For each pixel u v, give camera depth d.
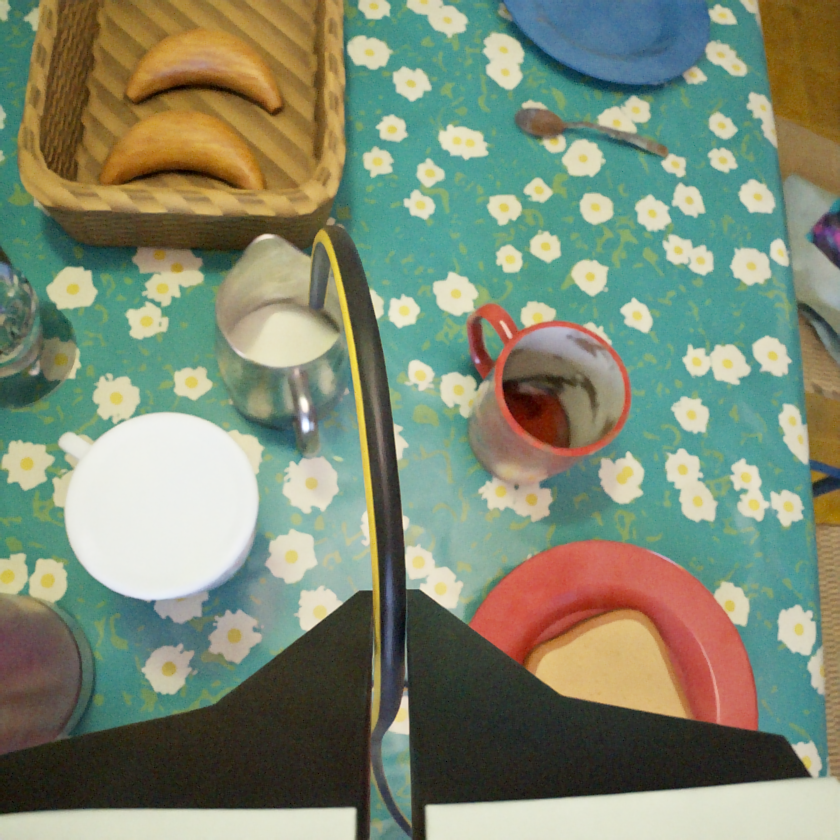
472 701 0.080
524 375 0.483
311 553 0.440
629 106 0.596
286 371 0.371
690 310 0.545
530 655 0.430
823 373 0.914
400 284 0.507
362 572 0.442
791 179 0.947
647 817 0.058
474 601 0.449
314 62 0.541
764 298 0.556
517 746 0.070
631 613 0.445
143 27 0.528
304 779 0.065
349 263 0.118
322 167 0.443
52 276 0.463
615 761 0.068
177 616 0.416
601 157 0.574
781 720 0.456
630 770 0.067
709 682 0.446
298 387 0.374
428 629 0.103
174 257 0.483
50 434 0.433
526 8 0.589
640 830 0.057
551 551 0.449
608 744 0.070
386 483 0.104
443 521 0.461
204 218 0.440
